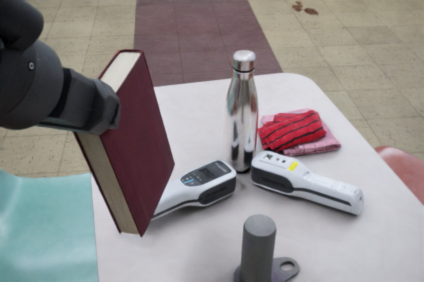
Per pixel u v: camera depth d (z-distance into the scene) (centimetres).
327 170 103.4
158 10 386.6
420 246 85.9
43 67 41.8
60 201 139.0
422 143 237.8
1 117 41.0
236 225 90.2
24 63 39.4
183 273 81.1
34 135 244.1
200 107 124.5
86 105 48.7
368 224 90.3
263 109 123.6
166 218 91.7
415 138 241.3
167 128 116.6
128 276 80.7
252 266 74.9
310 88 132.4
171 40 338.9
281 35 345.6
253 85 92.6
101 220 91.3
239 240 87.1
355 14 378.6
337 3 398.8
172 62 310.9
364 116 257.9
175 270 81.7
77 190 141.6
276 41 337.2
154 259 83.6
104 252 84.9
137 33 349.1
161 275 80.8
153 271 81.5
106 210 93.5
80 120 48.3
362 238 87.5
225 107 95.7
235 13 380.9
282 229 89.3
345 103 268.9
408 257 83.8
